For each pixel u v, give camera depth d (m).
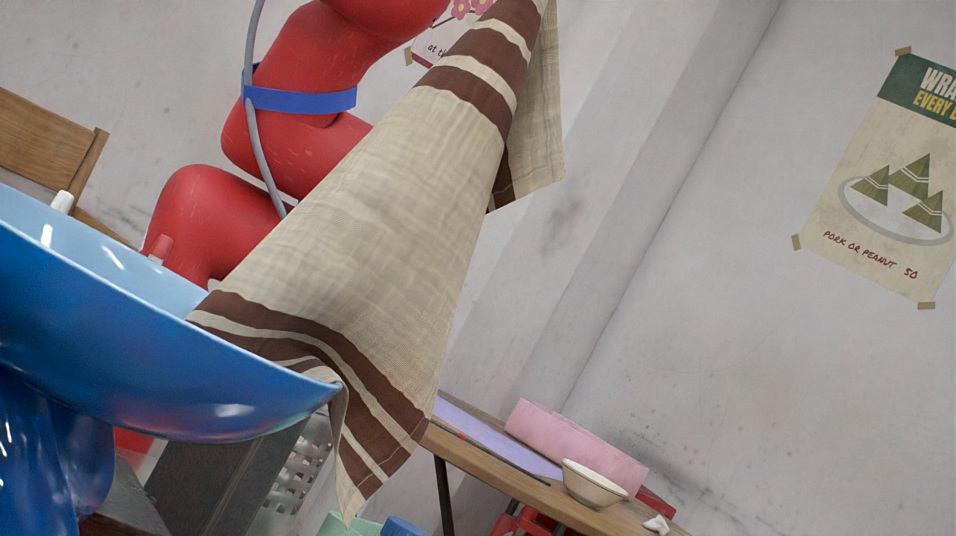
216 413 0.815
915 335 4.334
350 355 0.953
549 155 0.955
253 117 1.559
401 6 1.471
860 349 4.407
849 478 4.321
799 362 4.493
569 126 4.189
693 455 4.587
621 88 4.267
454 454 2.705
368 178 0.925
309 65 1.542
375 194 0.923
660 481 4.619
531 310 4.355
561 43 4.279
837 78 4.680
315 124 1.573
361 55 1.541
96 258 0.998
